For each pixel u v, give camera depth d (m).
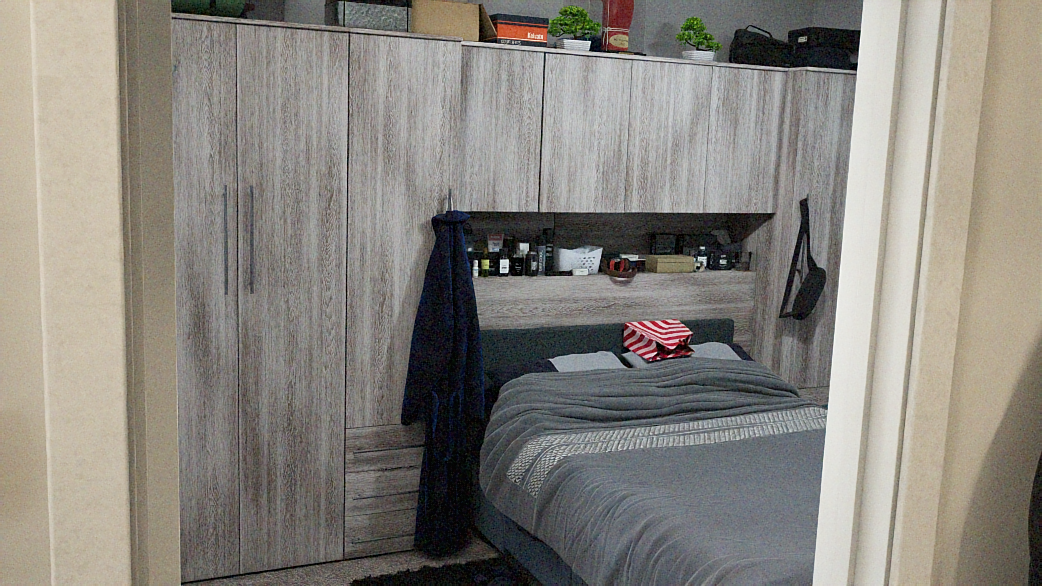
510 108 4.025
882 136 1.169
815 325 4.712
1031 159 1.199
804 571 2.507
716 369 4.208
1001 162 1.178
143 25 0.879
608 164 4.255
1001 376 1.236
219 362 3.567
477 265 4.211
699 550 2.663
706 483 3.199
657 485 3.146
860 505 1.235
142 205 0.901
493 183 4.045
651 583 2.742
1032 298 1.238
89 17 0.737
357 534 3.894
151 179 0.901
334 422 3.783
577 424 3.797
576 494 3.239
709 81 4.404
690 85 4.366
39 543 0.792
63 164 0.745
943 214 1.132
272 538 3.751
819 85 4.502
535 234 4.549
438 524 3.850
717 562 2.591
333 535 3.853
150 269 0.913
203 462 3.598
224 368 3.577
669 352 4.358
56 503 0.780
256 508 3.707
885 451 1.196
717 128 4.460
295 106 3.539
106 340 0.777
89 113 0.747
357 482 3.860
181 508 3.590
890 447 1.188
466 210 4.014
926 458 1.182
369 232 3.725
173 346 0.932
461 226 3.827
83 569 0.796
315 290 3.673
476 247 4.436
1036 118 1.191
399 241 3.779
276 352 3.648
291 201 3.585
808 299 4.508
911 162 1.146
